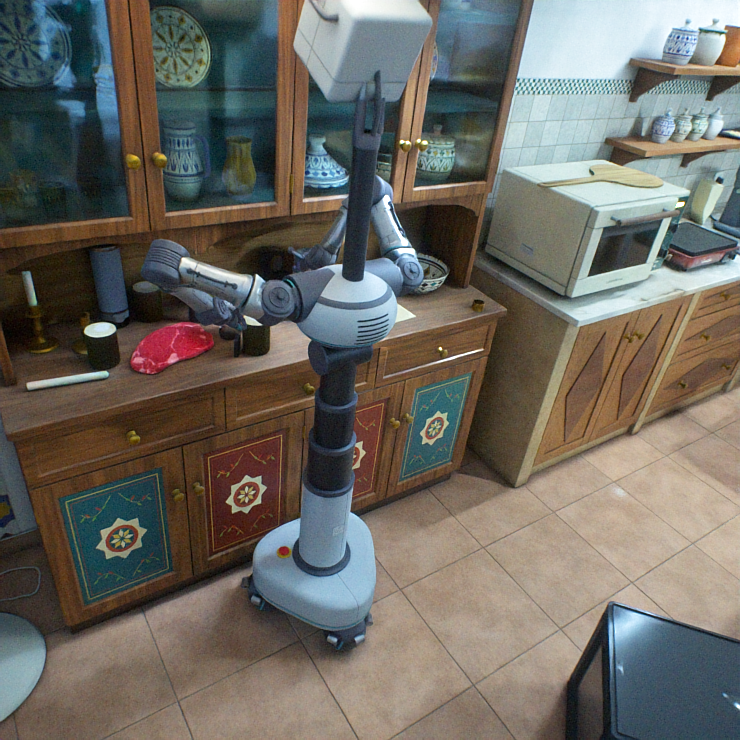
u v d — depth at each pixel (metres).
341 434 1.647
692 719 1.493
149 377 1.643
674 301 2.616
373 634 2.057
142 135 1.392
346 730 1.793
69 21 1.457
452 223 2.271
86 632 1.956
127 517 1.780
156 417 1.648
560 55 2.349
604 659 1.669
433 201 2.000
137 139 1.390
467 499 2.630
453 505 2.592
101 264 1.716
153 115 1.382
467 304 2.203
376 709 1.852
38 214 1.490
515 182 2.352
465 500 2.624
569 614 2.204
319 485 1.739
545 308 2.323
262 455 1.952
